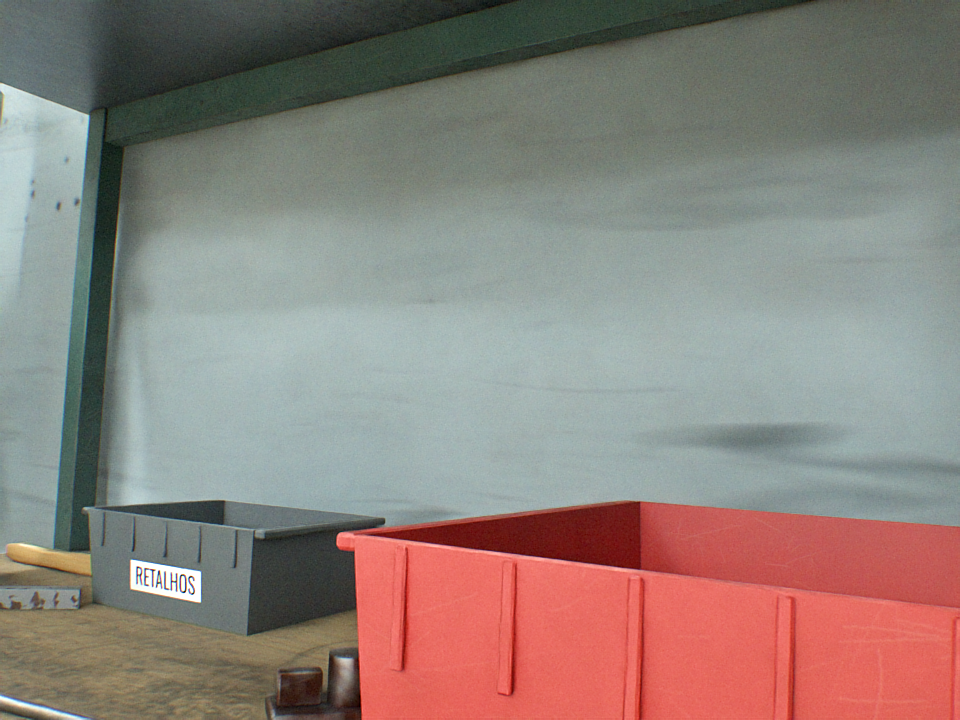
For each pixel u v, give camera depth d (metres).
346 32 1.017
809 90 0.812
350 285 1.087
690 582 0.315
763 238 0.822
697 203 0.860
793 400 0.795
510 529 0.517
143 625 0.819
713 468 0.828
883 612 0.281
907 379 0.746
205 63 1.121
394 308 1.047
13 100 1.553
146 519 0.867
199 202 1.253
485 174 0.996
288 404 1.125
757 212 0.828
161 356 1.267
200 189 1.255
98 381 1.284
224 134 1.238
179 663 0.697
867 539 0.608
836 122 0.796
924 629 0.274
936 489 0.726
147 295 1.296
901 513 0.739
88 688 0.618
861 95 0.786
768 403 0.806
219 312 1.209
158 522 0.859
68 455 1.261
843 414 0.771
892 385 0.752
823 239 0.793
